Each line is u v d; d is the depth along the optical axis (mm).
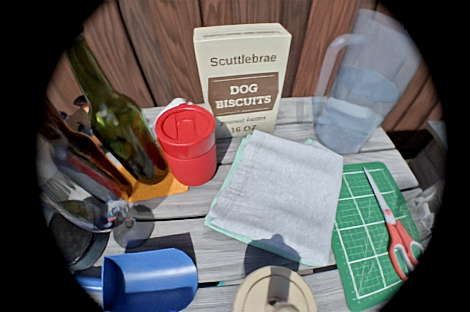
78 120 310
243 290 164
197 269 245
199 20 479
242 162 346
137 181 326
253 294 161
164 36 500
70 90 576
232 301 221
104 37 466
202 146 240
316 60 608
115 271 227
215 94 305
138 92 635
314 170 312
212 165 297
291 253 234
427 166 676
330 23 509
